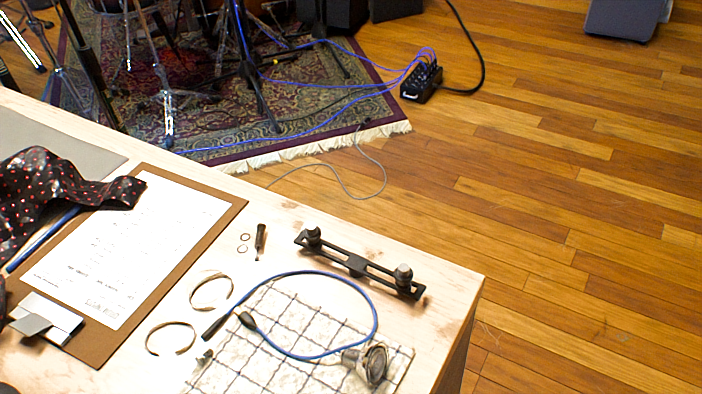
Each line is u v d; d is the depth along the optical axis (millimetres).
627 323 1617
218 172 913
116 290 746
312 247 757
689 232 1845
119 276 763
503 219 1935
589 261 1784
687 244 1810
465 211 1973
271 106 2493
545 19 2930
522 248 1838
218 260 778
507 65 2636
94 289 750
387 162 2187
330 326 686
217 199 861
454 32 2891
